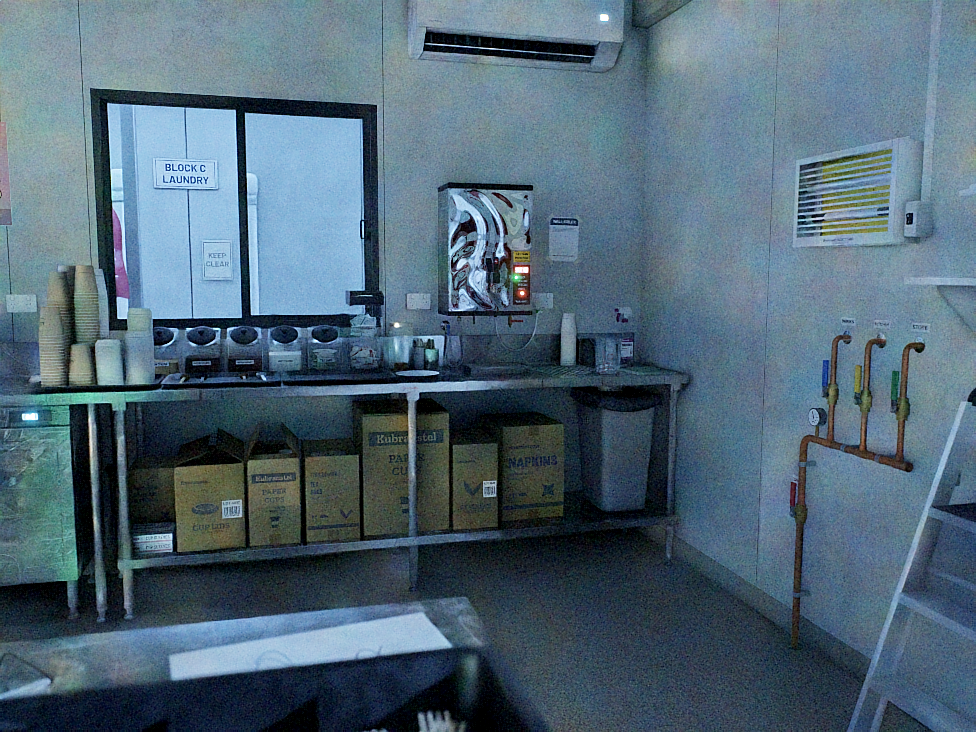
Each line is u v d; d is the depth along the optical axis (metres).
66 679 0.914
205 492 3.318
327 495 3.450
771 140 3.175
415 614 1.092
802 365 3.028
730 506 3.526
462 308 3.818
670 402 3.795
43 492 3.100
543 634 3.132
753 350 3.329
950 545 2.391
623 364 4.165
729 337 3.499
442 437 3.580
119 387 3.178
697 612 3.342
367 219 3.880
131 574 3.246
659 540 4.172
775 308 3.179
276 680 0.641
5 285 3.519
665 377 3.727
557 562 3.917
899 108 2.537
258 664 0.951
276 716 0.638
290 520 3.419
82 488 3.276
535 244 4.123
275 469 3.381
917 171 2.442
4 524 3.076
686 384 3.867
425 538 3.533
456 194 3.753
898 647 2.223
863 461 2.731
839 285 2.822
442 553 4.037
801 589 3.068
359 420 3.581
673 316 3.973
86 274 3.218
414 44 3.712
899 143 2.415
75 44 3.492
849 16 2.740
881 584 2.665
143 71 3.572
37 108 3.480
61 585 3.604
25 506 3.088
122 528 3.215
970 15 2.276
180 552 3.315
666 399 4.064
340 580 3.676
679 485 3.959
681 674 2.822
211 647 0.994
